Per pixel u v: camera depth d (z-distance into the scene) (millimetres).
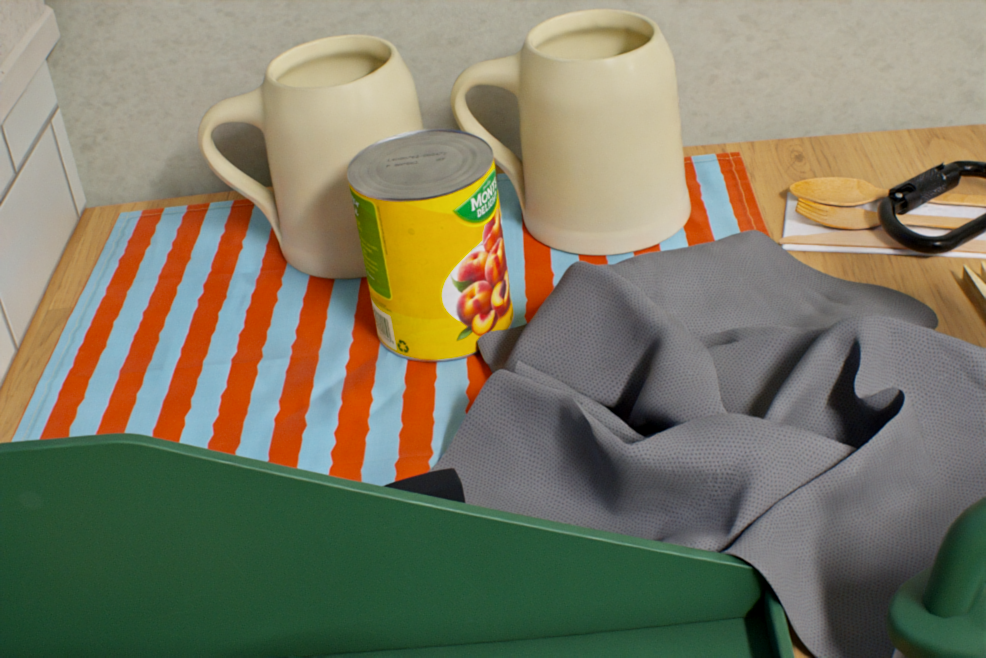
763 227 819
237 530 531
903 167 863
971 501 605
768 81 913
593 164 780
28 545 536
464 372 734
